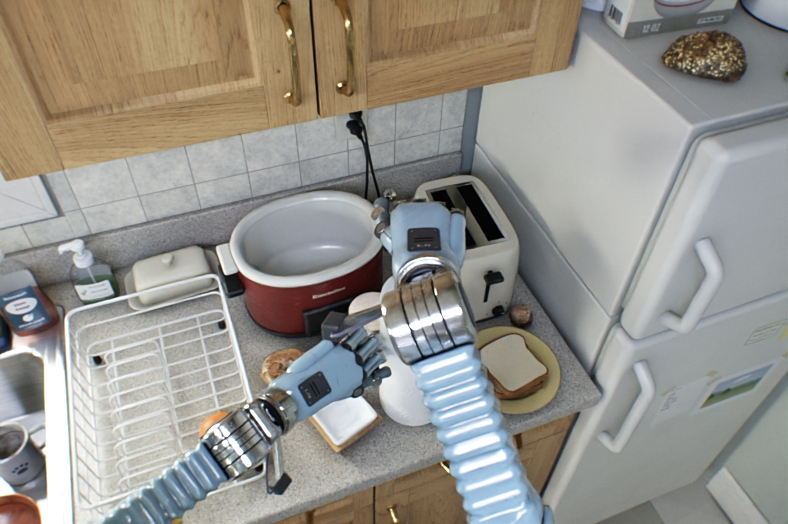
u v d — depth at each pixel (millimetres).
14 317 1193
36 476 1241
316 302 1171
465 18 899
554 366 1207
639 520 1939
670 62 918
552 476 1517
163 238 1356
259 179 1358
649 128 906
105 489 1045
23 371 1252
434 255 620
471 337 535
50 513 1015
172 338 1251
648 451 1535
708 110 859
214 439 780
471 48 936
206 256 1389
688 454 1686
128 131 829
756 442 1784
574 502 1603
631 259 1021
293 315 1185
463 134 1495
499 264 1183
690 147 859
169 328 1267
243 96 855
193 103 835
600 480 1554
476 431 538
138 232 1321
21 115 764
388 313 538
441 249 655
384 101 945
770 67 939
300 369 887
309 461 1086
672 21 989
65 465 1067
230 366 1211
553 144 1152
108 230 1308
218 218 1373
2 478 1209
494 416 537
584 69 1013
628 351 1101
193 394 1168
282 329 1217
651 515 1951
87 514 1017
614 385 1177
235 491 1048
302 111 904
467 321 527
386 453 1100
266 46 818
